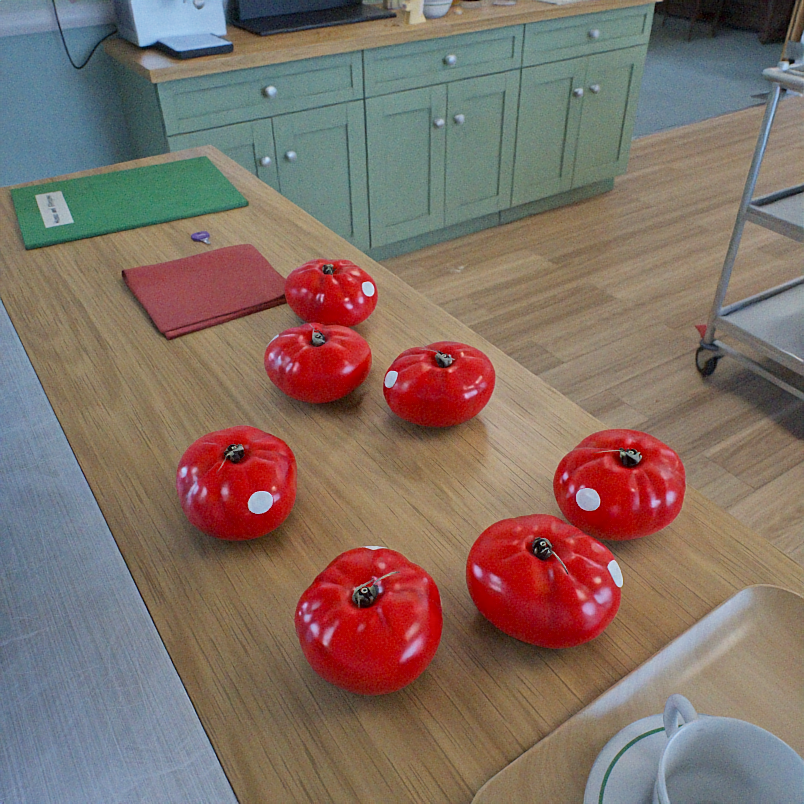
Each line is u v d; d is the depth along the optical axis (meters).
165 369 0.831
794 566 0.598
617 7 2.967
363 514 0.650
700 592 0.579
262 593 0.584
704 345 2.288
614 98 3.246
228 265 1.015
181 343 0.872
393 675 0.472
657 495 0.583
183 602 0.578
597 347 2.531
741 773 0.436
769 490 1.977
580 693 0.513
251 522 0.589
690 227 3.278
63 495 0.672
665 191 3.605
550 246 3.147
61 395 0.794
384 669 0.470
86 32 2.447
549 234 3.240
